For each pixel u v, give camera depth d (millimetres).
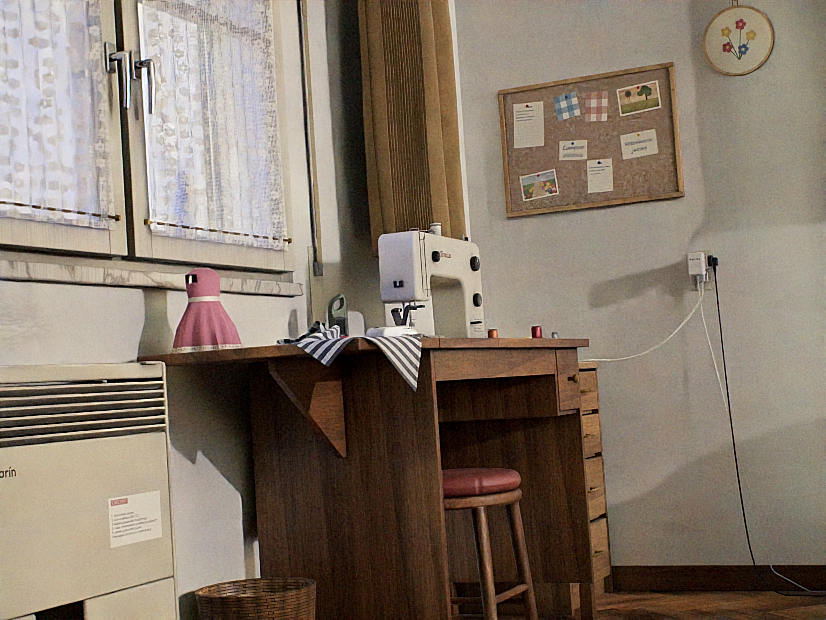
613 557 4138
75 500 2283
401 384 2855
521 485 3747
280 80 3286
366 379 2891
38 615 2236
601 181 4166
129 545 2404
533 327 3615
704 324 3969
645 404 4106
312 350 2497
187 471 2847
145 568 2440
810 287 3905
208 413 2935
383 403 2872
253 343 3124
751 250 3980
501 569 3767
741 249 3992
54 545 2226
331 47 3599
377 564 2870
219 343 2680
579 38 4221
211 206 2958
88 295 2601
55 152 2489
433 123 3788
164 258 2792
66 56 2537
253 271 3173
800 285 3917
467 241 3522
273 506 2982
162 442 2517
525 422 3746
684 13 4081
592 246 4188
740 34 3997
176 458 2815
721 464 4003
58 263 2548
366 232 3694
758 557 3952
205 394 2931
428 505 2822
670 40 4097
